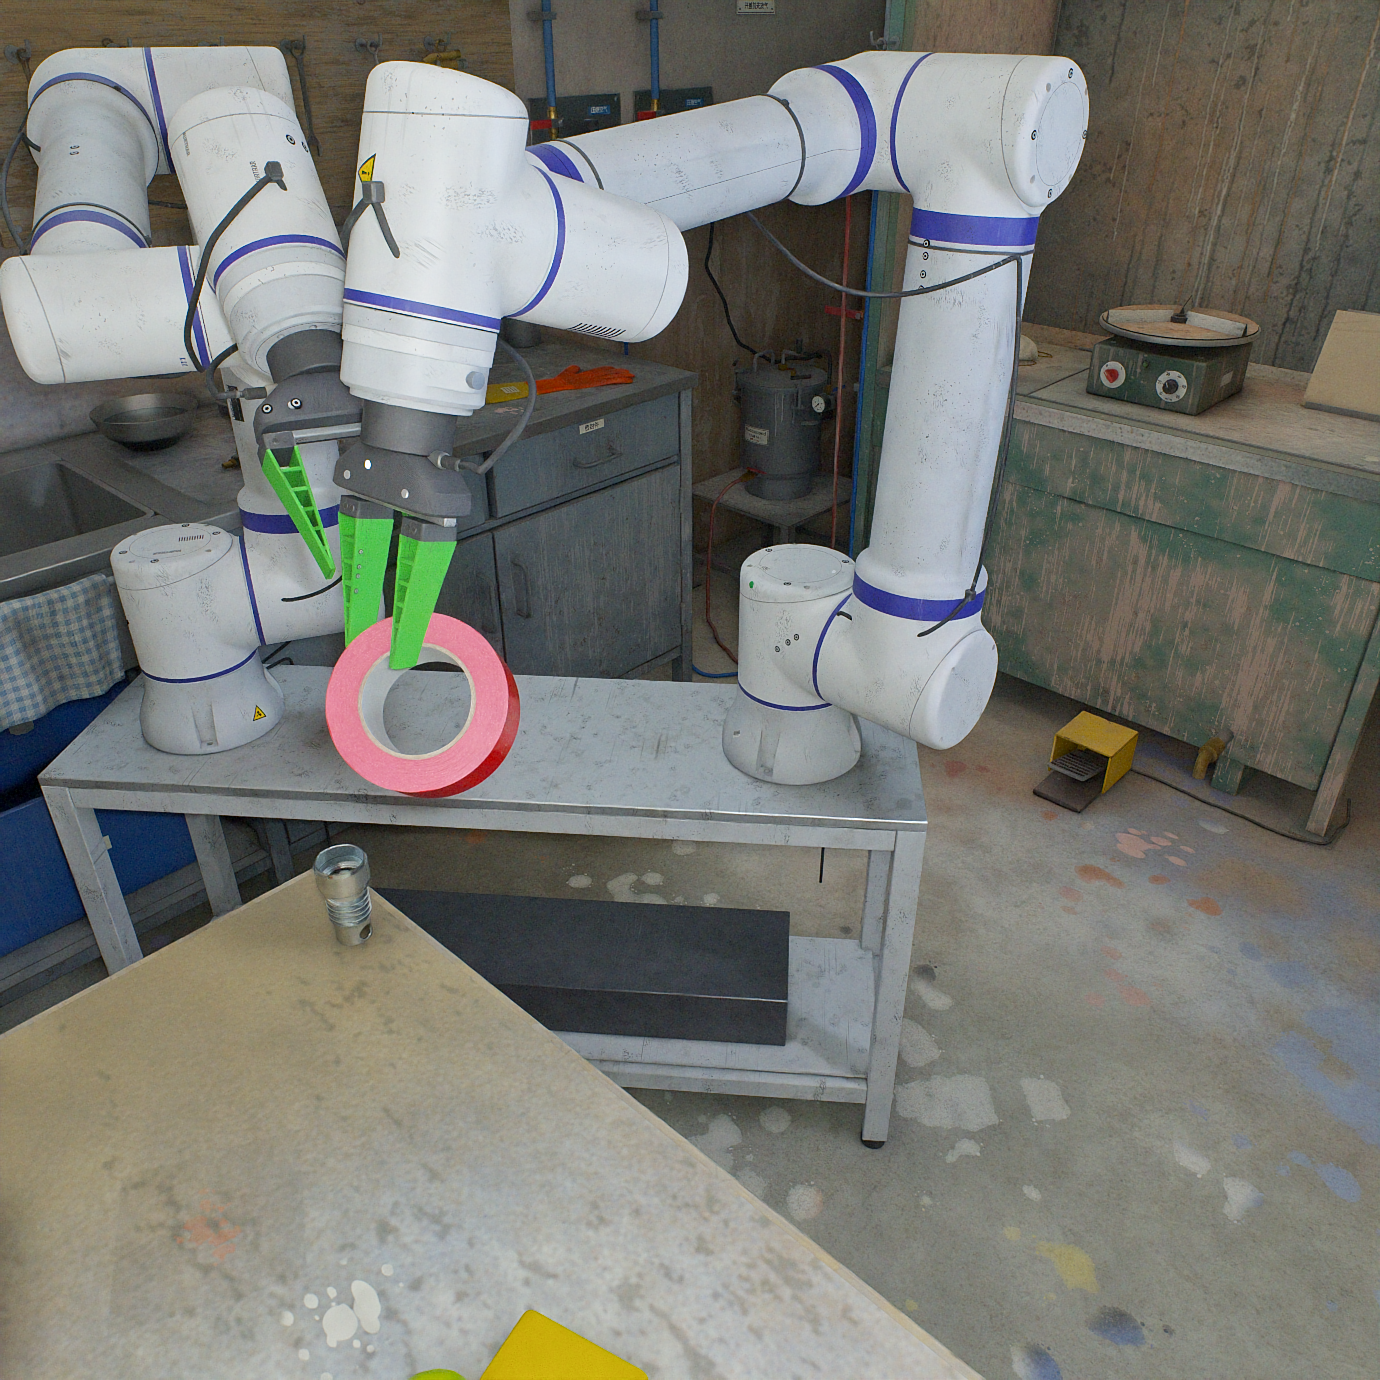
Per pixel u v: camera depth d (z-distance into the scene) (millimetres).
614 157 956
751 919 1917
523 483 2359
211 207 831
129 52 1301
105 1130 908
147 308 913
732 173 1044
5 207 1072
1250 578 2400
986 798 2629
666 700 1748
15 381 2114
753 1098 1908
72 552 1750
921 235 1178
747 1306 785
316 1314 780
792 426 3227
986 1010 2074
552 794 1540
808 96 1121
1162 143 2831
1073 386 2681
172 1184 866
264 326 820
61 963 1976
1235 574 2418
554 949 1857
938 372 1212
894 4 2449
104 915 1703
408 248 689
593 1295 791
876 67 1169
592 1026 1825
